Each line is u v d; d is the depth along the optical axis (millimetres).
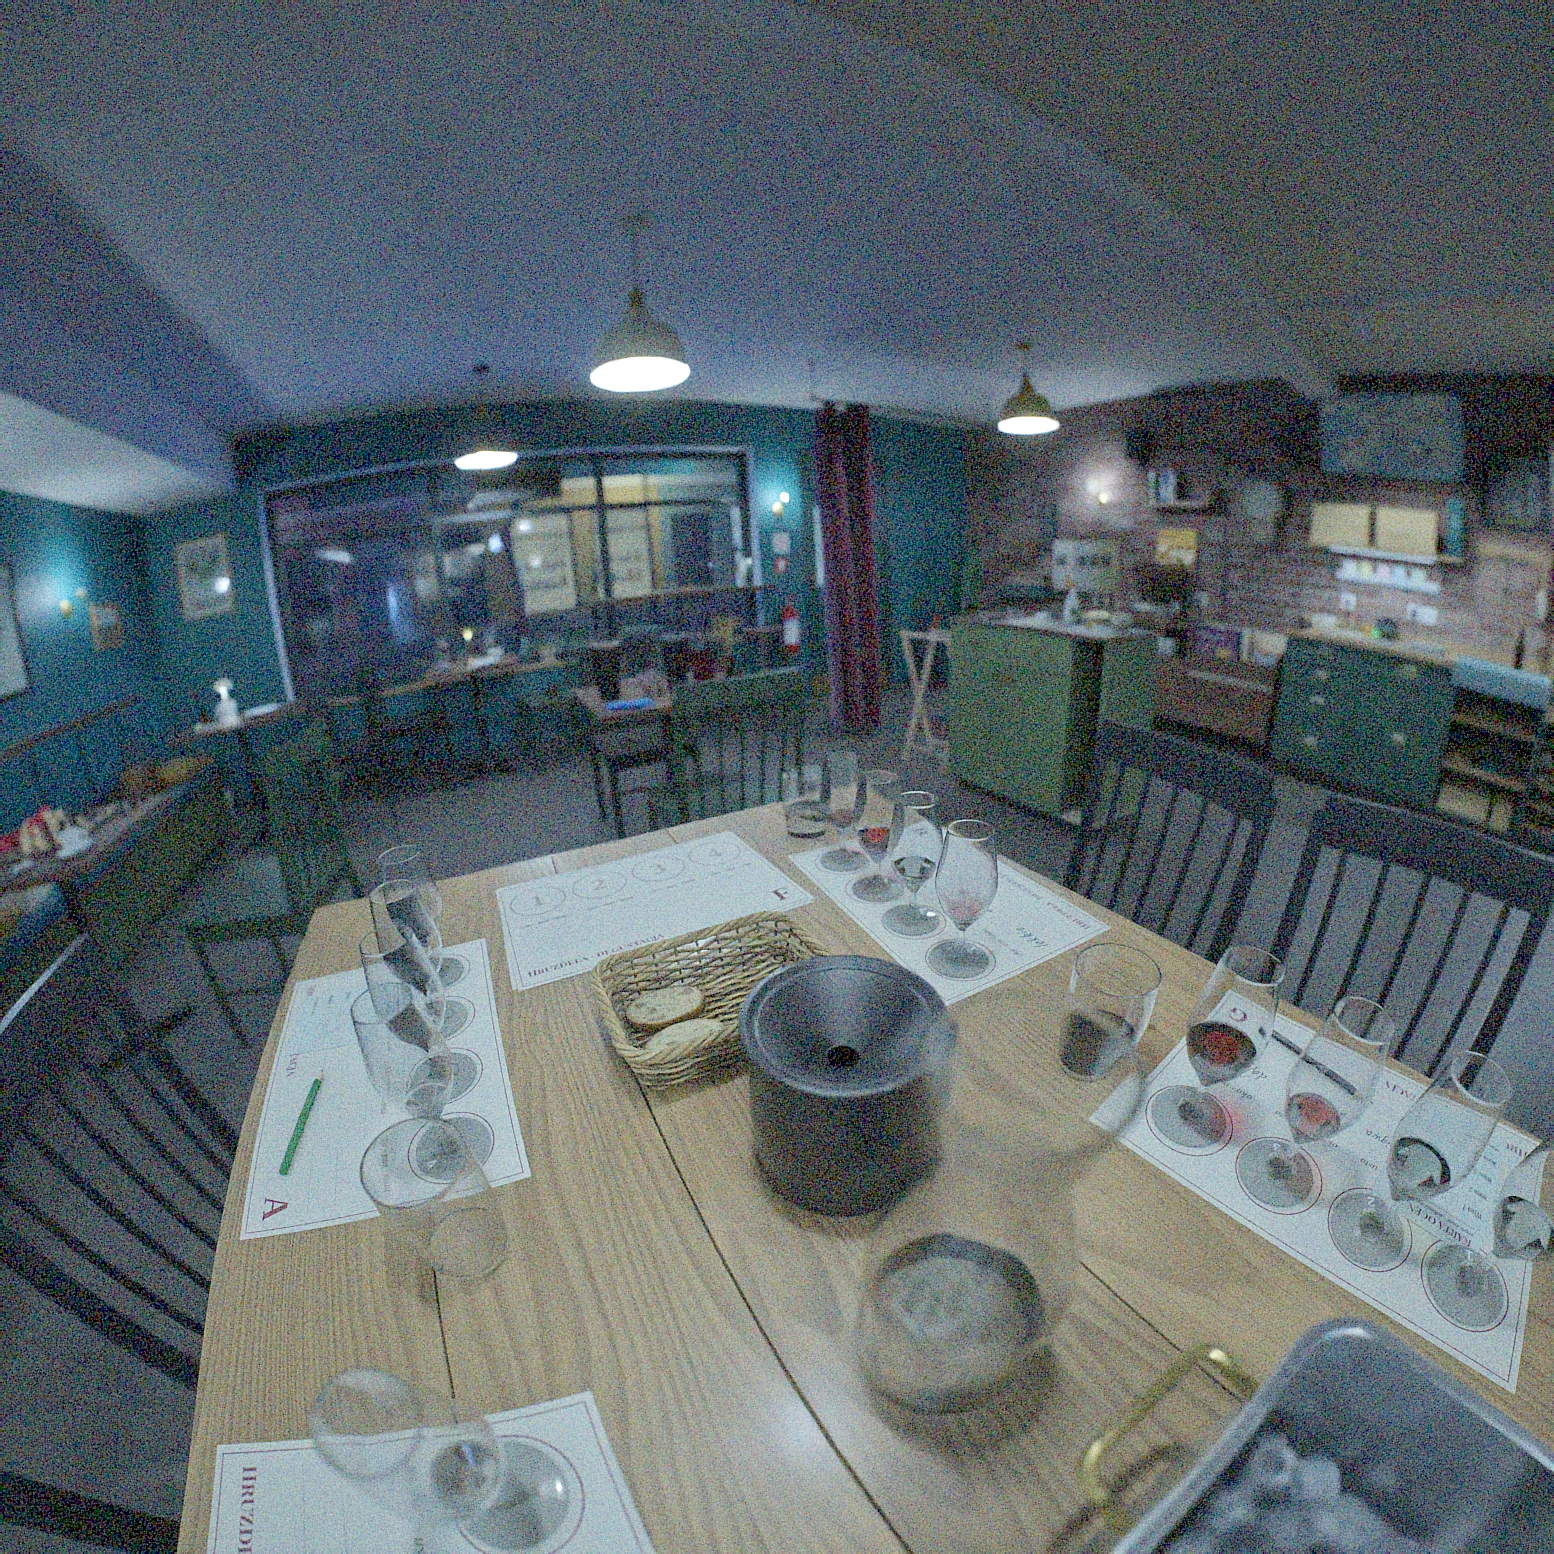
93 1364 387
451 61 621
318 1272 268
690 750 2643
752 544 4848
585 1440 199
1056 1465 166
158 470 1982
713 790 2021
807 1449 198
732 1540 149
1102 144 1074
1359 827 611
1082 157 1113
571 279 2046
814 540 4992
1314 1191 272
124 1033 1292
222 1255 254
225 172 744
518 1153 397
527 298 2146
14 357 735
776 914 618
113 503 2107
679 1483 179
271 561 3258
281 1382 184
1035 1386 214
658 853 898
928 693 5413
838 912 720
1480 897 1487
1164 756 932
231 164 728
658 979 576
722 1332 270
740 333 2899
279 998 1606
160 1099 471
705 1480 182
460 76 761
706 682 1584
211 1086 1188
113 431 1410
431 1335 247
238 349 1737
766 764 3706
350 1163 365
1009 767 2716
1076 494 4430
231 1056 1317
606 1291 294
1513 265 715
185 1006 1489
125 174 554
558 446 3851
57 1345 378
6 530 1291
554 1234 332
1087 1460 116
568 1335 262
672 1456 194
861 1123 311
